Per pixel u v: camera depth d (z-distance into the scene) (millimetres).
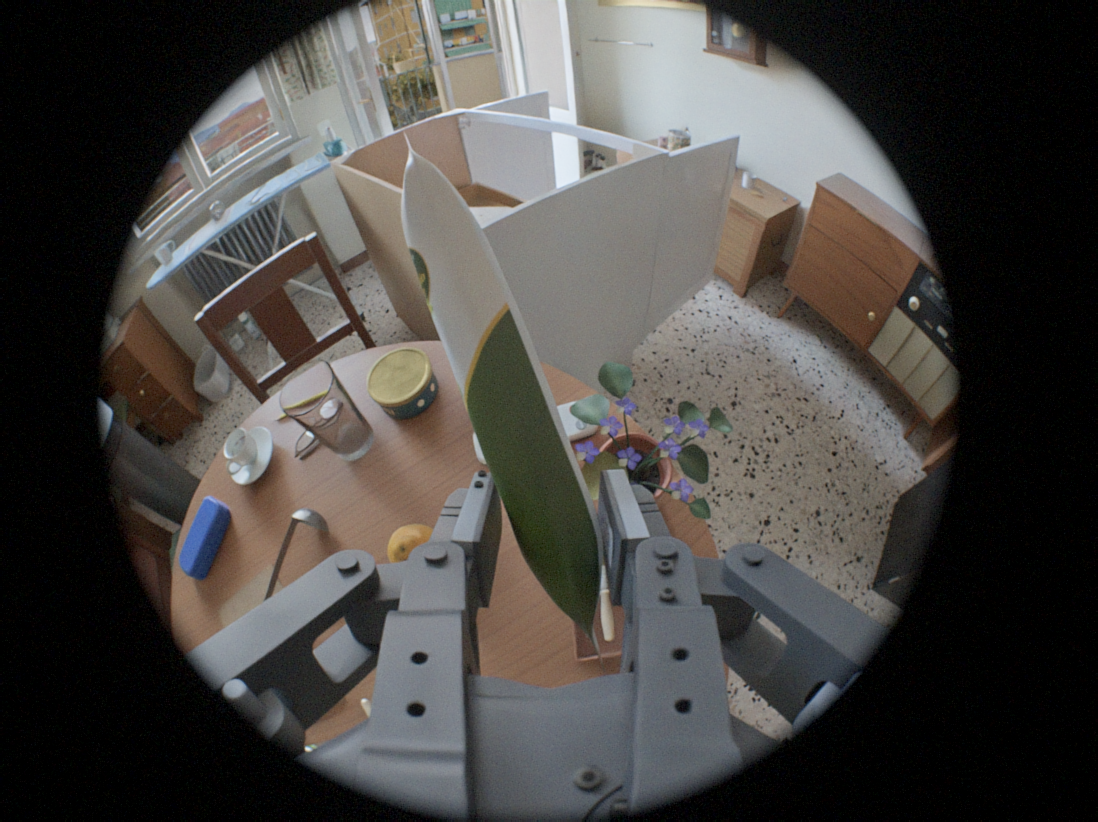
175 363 1510
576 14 1564
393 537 410
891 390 1268
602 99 2044
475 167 1582
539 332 947
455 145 1441
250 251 1671
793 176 1340
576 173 2062
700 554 415
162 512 912
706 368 1469
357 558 70
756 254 1437
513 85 2011
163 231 1181
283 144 1378
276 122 1260
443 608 58
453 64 2780
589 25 1591
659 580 63
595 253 895
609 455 374
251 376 907
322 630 53
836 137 980
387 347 670
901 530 815
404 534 406
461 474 515
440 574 67
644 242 1010
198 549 424
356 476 528
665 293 1339
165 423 1423
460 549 75
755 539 1062
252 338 1970
